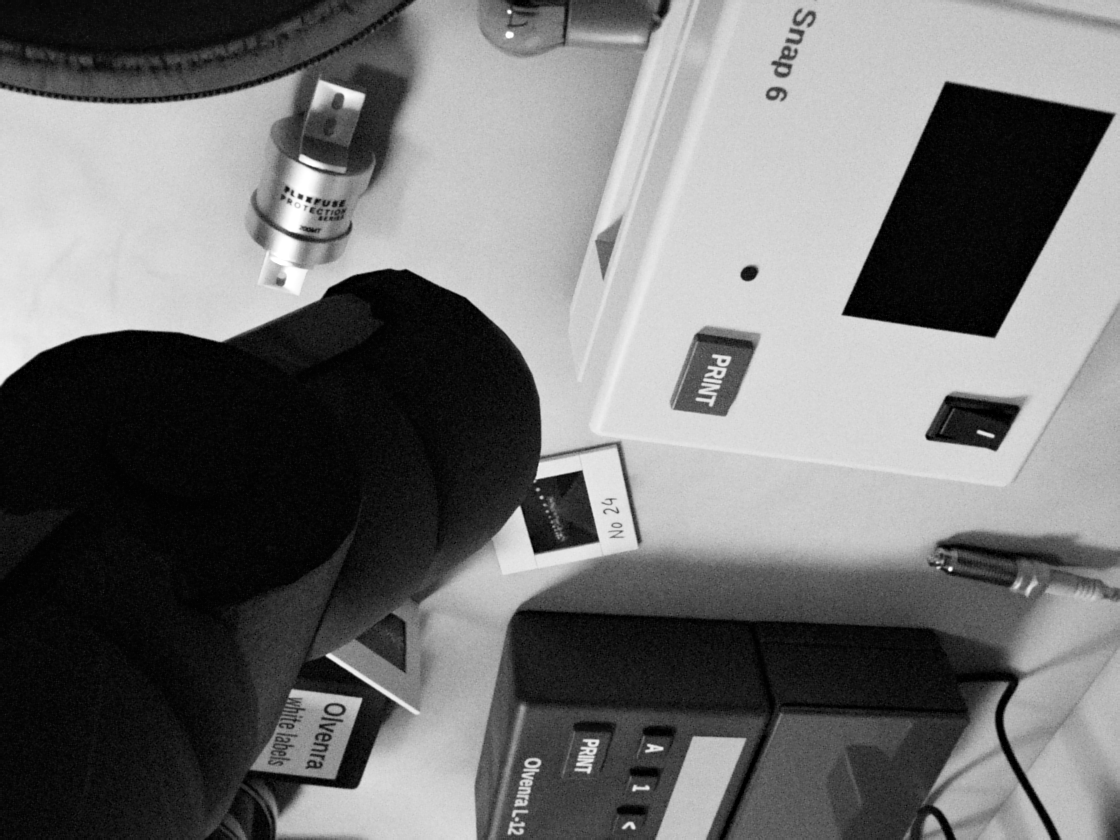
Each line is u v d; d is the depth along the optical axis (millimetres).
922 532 499
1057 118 319
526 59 368
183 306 411
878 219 334
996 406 374
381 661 463
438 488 65
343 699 497
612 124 383
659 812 523
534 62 369
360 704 500
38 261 397
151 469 54
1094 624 541
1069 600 530
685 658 501
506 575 497
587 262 400
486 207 397
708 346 352
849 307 350
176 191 386
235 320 416
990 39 306
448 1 356
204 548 52
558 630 502
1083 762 569
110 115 370
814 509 487
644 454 464
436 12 358
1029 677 559
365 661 455
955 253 342
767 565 504
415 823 592
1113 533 507
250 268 404
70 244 394
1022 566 502
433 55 366
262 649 55
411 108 375
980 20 302
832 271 343
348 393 62
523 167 390
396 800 580
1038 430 383
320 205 361
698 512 484
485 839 531
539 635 499
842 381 366
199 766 50
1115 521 503
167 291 407
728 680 496
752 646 512
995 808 619
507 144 384
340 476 58
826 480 478
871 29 302
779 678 501
